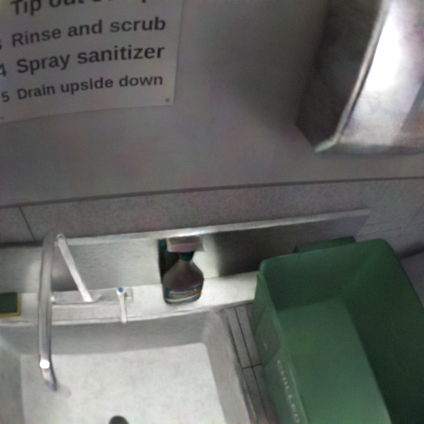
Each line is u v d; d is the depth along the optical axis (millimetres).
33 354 877
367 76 363
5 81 359
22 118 417
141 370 932
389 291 715
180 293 764
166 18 369
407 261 1080
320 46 437
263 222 771
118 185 585
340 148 485
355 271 819
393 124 442
